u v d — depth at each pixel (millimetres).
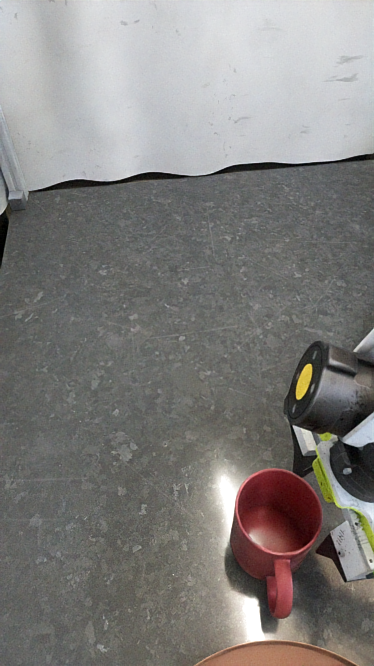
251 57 855
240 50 843
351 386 288
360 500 359
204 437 584
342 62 866
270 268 790
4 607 465
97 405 619
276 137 976
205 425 595
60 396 630
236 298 745
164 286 767
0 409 618
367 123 976
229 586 473
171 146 950
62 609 463
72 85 841
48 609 463
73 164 966
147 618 456
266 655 433
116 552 497
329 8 795
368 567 340
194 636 446
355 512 364
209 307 733
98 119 884
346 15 808
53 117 888
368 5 800
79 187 1041
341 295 744
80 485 547
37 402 624
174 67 832
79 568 488
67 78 834
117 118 895
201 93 865
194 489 540
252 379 641
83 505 531
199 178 983
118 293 759
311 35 825
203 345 682
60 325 715
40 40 790
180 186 964
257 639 443
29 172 938
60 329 710
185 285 768
